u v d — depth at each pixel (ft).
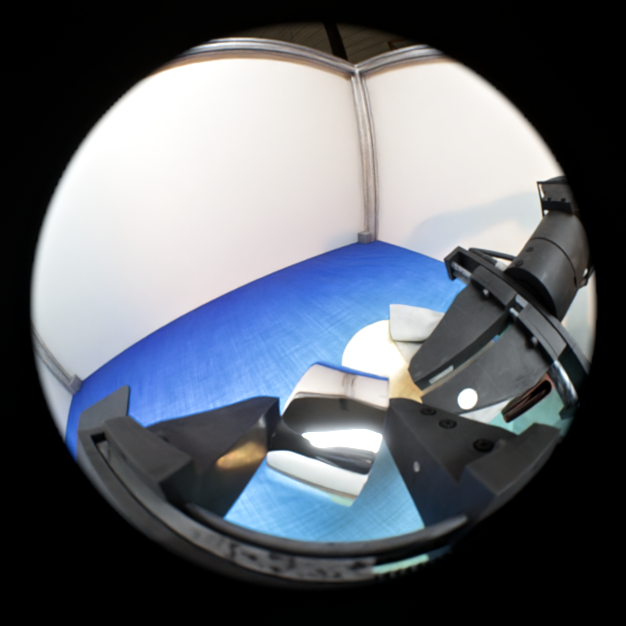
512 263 0.180
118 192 0.431
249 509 0.250
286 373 0.682
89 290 0.501
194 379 0.668
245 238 1.196
